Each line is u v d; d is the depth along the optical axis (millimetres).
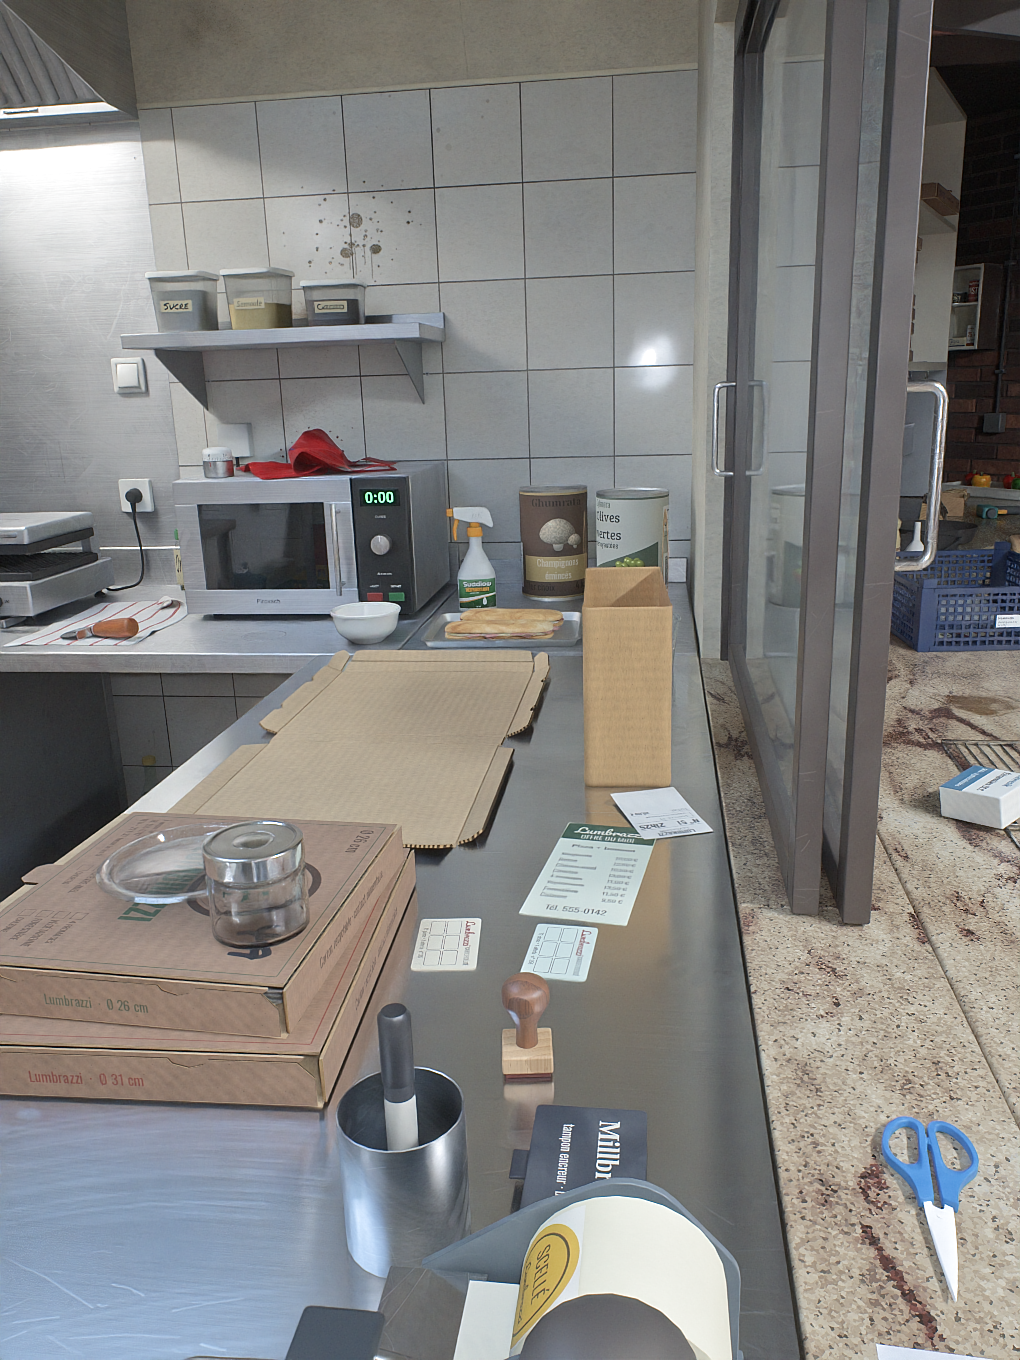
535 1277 445
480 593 2222
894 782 1241
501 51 2249
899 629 1916
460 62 2266
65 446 2620
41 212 2469
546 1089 722
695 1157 655
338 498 2126
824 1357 519
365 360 2464
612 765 1248
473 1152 665
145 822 993
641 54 2215
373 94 2304
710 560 1774
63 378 2572
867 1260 575
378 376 2470
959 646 1802
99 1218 621
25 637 2139
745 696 1458
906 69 734
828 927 921
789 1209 611
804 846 918
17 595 2228
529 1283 447
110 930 794
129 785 2863
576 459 2462
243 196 2399
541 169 2300
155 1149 677
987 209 4030
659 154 2261
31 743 2394
